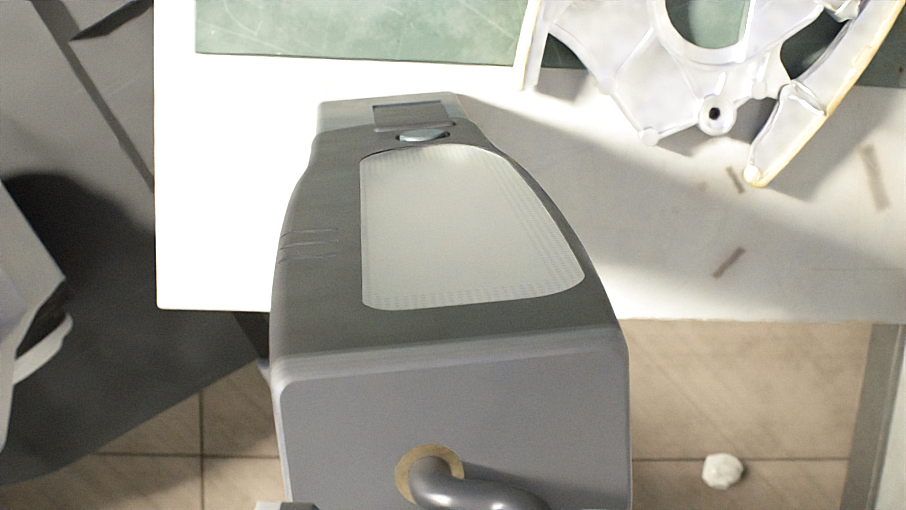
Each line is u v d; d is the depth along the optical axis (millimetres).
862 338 1325
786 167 436
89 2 929
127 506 1290
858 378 1339
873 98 431
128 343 1059
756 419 1340
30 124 994
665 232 438
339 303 177
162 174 412
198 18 396
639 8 401
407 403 153
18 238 888
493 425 156
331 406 152
